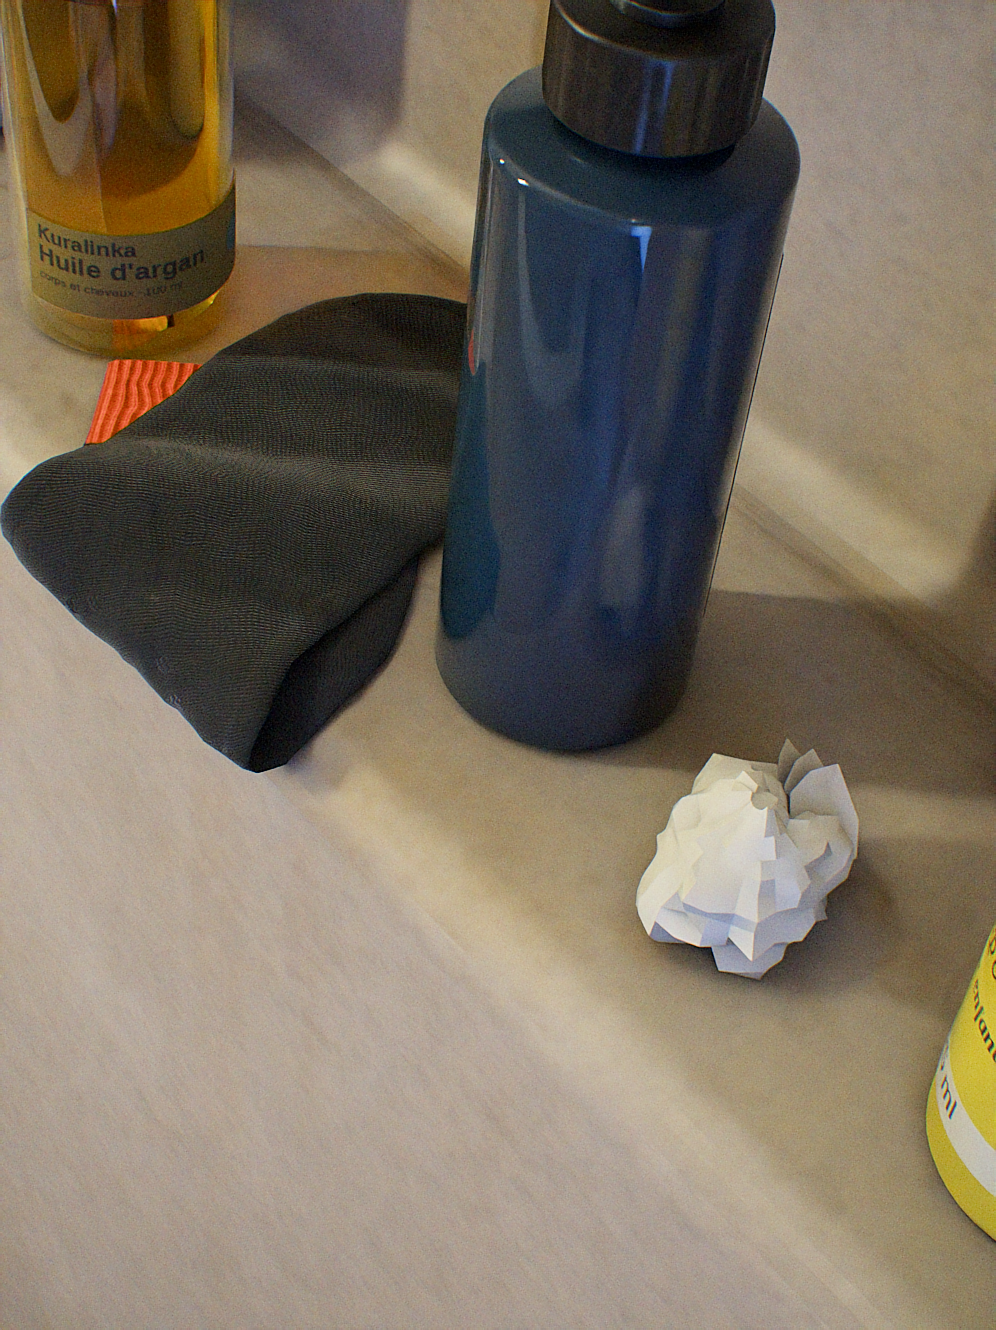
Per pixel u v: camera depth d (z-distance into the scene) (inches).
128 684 16.84
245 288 18.82
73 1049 22.25
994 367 15.44
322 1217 18.52
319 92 20.58
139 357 18.02
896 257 15.74
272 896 16.38
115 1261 24.50
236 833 16.41
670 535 13.94
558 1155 14.40
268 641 15.32
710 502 14.03
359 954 15.56
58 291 17.51
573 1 12.04
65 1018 22.01
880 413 16.55
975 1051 12.34
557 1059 13.95
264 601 15.60
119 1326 25.61
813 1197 13.02
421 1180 16.44
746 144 12.57
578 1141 14.08
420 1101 15.82
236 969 17.63
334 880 15.36
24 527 15.99
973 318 15.40
